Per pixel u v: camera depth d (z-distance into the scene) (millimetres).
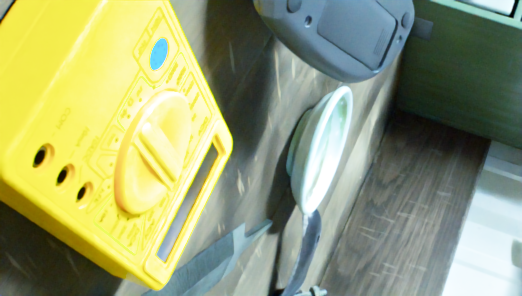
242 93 352
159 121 216
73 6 170
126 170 204
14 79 162
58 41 166
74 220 190
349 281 802
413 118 939
